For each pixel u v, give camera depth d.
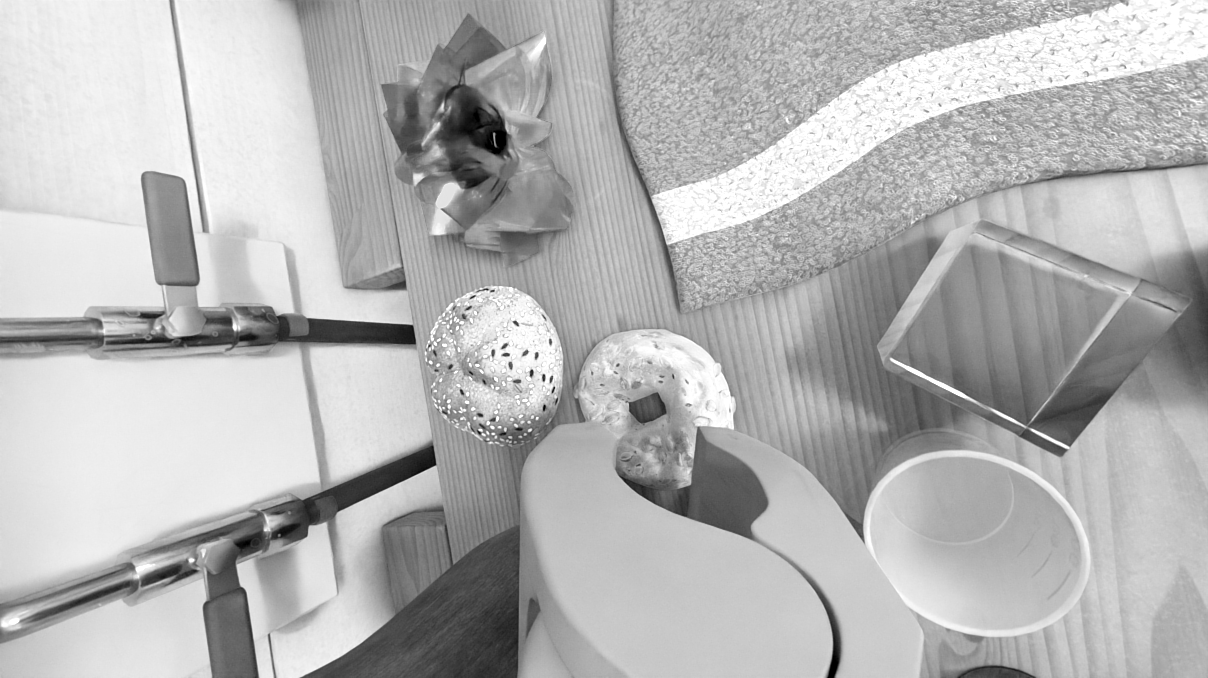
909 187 0.225
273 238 0.378
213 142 0.353
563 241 0.317
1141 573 0.201
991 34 0.211
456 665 0.172
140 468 0.272
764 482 0.127
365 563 0.394
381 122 0.386
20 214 0.250
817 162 0.245
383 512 0.416
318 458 0.377
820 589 0.092
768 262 0.255
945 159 0.219
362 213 0.401
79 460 0.252
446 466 0.371
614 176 0.299
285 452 0.338
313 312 0.394
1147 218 0.196
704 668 0.074
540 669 0.085
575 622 0.081
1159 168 0.194
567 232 0.315
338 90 0.408
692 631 0.080
